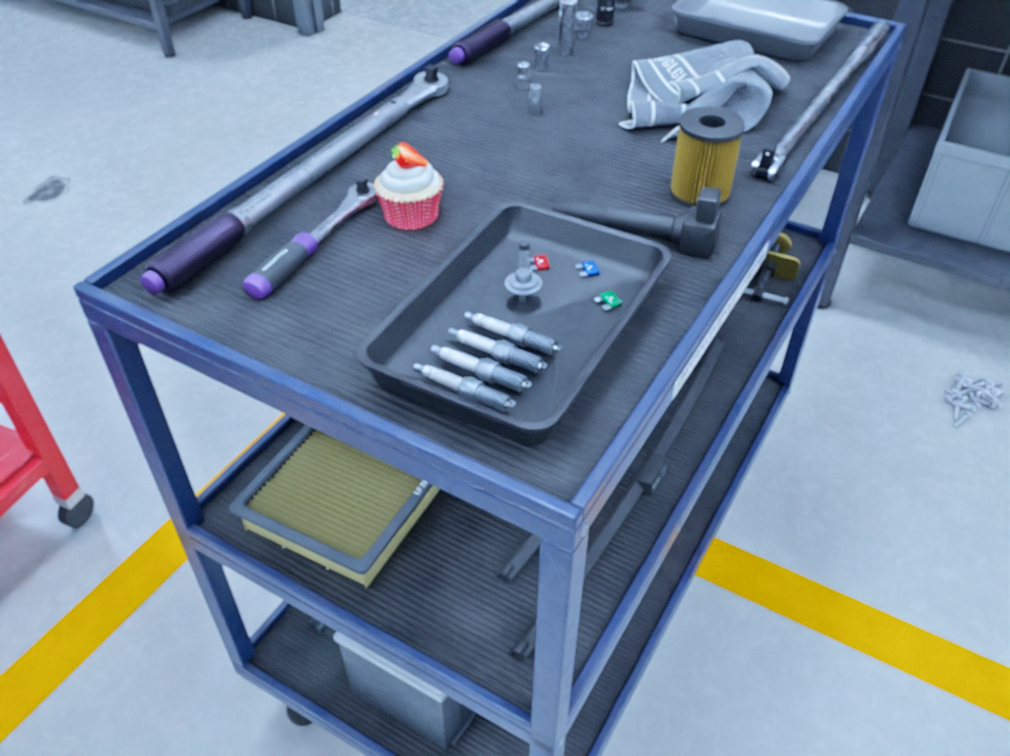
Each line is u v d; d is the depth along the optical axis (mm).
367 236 888
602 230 834
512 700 905
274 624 1338
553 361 749
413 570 1018
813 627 1557
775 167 949
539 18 1279
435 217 907
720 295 800
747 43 1098
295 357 759
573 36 1171
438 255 864
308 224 903
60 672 1498
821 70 1156
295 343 772
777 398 1668
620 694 1247
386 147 1014
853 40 1223
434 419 706
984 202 1928
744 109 1048
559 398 717
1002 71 2259
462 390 706
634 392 728
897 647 1530
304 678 1276
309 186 955
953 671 1497
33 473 1555
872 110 1303
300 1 3270
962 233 1993
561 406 667
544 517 640
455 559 1029
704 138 867
